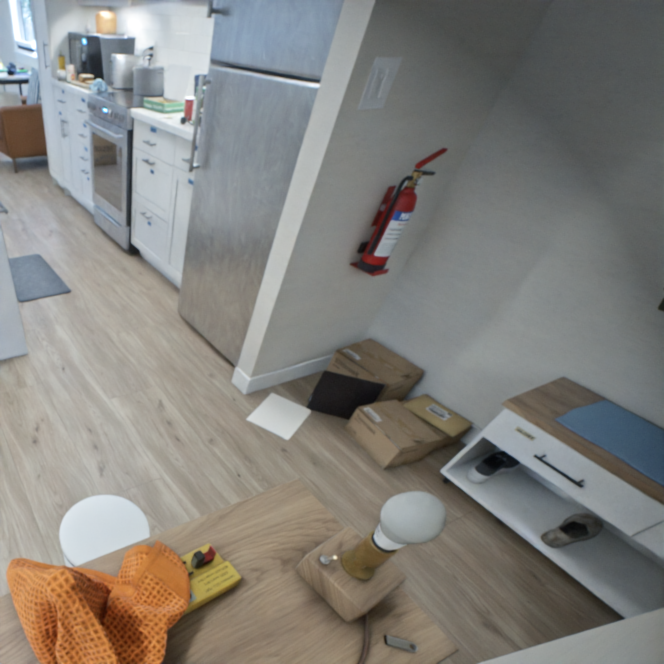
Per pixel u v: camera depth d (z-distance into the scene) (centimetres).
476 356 176.0
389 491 171.3
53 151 413.9
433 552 152.2
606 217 129.9
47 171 490.2
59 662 41.5
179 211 247.7
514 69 137.6
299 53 132.6
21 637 50.1
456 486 173.7
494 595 141.3
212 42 163.7
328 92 123.4
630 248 127.5
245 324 202.5
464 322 176.0
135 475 174.6
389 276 192.4
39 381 217.0
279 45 138.0
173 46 283.0
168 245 270.5
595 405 138.3
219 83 167.3
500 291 161.0
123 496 167.0
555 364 153.0
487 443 165.0
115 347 239.9
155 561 51.2
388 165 144.9
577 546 147.4
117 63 296.1
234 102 163.5
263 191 164.8
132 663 45.1
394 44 115.0
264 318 181.6
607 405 138.4
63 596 38.2
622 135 121.8
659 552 118.0
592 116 125.8
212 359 233.4
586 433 128.9
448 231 170.4
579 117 128.2
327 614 52.7
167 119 232.7
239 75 157.0
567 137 131.9
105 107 278.2
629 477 118.6
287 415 201.4
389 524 41.8
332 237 159.0
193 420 198.6
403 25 112.3
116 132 275.0
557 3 124.9
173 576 50.5
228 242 194.2
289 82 139.1
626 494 120.4
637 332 131.8
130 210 301.7
